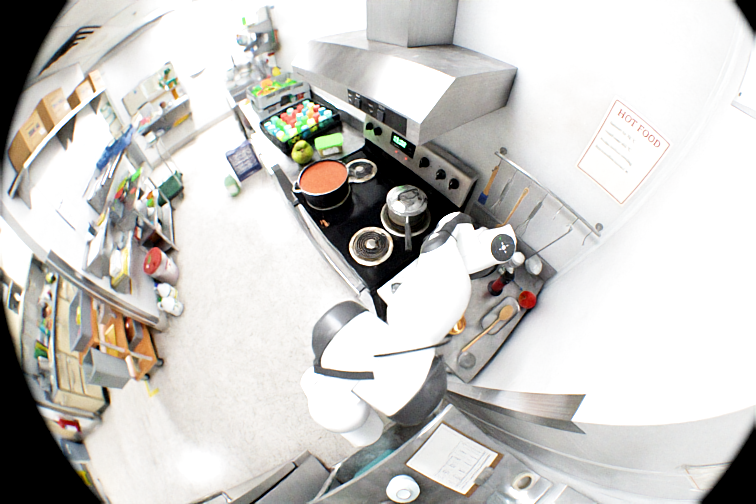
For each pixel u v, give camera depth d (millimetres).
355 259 994
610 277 422
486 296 920
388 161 1311
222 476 747
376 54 528
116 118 2673
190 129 3020
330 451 1104
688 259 165
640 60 251
